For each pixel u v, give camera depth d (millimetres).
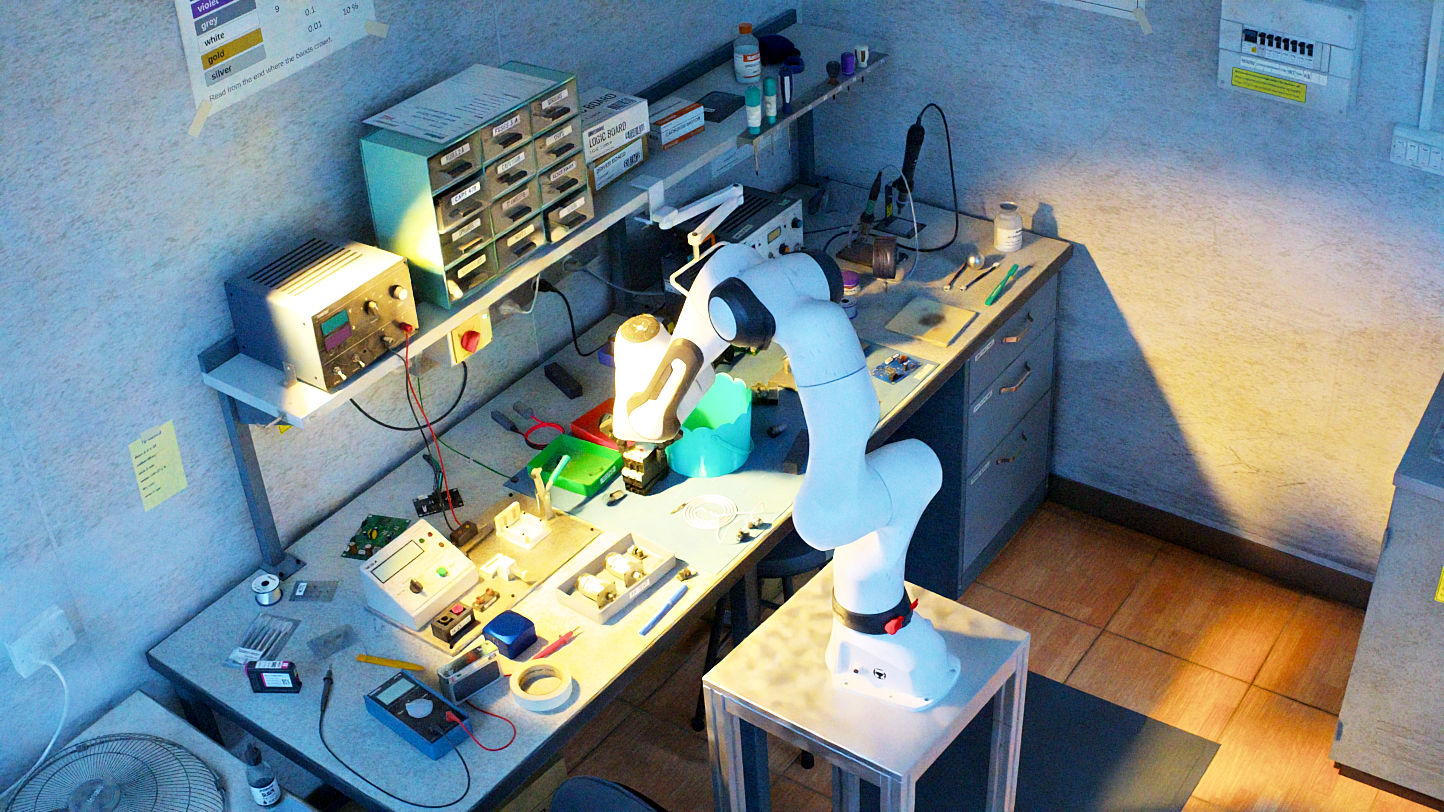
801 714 2526
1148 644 3763
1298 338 3559
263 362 2700
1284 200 3411
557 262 3392
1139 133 3557
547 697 2571
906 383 3309
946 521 3760
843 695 2556
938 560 3839
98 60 2342
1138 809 3328
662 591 2814
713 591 2819
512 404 3333
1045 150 3735
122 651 2728
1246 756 3427
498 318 3286
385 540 2971
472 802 2416
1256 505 3857
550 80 2895
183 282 2627
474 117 2782
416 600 2744
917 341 3444
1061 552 4074
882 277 3562
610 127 3146
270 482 2935
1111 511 4141
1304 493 3751
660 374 2635
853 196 4027
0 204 2268
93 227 2433
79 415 2515
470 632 2734
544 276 3370
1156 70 3450
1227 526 3942
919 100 3881
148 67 2429
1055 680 3688
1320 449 3663
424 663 2688
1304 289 3488
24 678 2548
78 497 2558
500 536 2947
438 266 2785
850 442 2366
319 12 2688
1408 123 3133
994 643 2633
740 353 3441
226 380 2682
